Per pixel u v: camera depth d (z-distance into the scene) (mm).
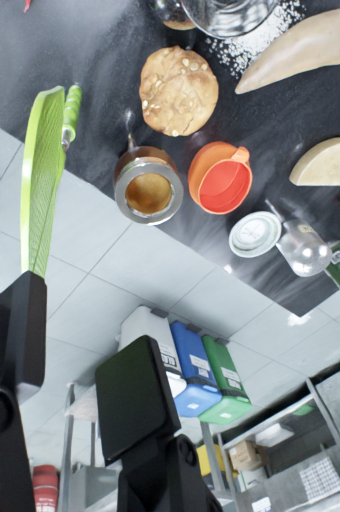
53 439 2810
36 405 2430
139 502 109
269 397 2991
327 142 497
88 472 2041
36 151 107
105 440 119
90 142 452
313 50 378
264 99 454
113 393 128
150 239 1642
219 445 3221
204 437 2001
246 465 3020
